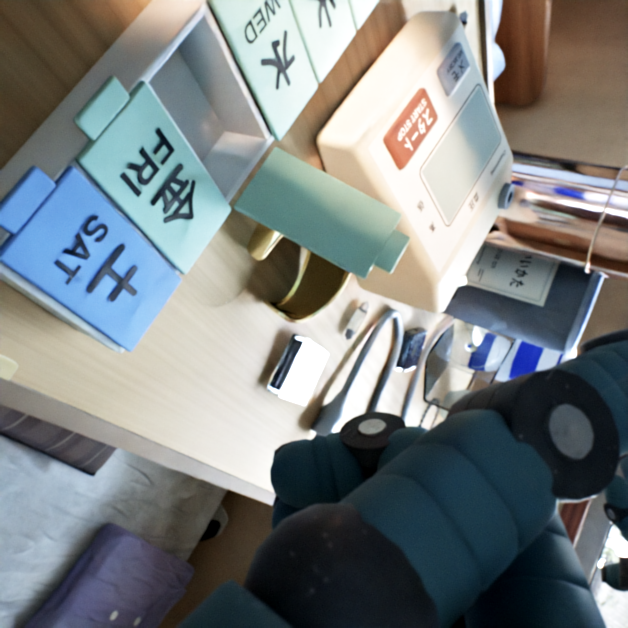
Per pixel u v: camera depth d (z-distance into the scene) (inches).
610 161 46.73
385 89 10.83
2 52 5.73
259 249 9.92
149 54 6.25
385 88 10.85
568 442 2.15
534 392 2.20
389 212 8.07
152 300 7.17
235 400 11.73
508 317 18.85
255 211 7.94
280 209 7.98
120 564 30.12
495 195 13.85
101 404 8.54
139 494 32.55
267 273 11.14
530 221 15.45
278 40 7.50
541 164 15.52
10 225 5.28
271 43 7.43
